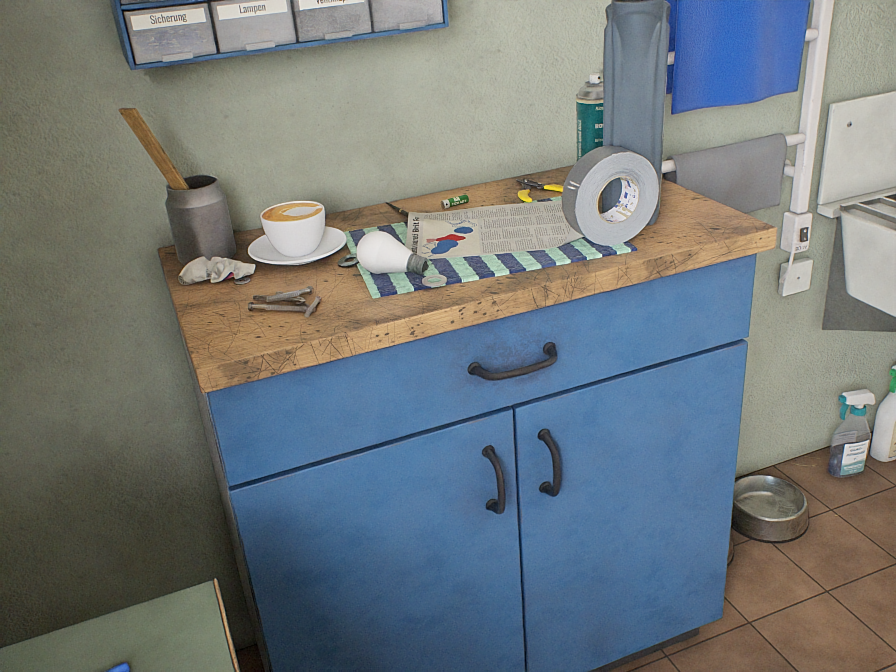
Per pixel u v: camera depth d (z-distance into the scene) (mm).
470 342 1215
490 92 1543
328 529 1254
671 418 1426
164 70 1329
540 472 1365
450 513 1329
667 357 1368
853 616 1794
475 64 1511
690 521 1550
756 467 2234
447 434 1266
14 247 1351
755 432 2178
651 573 1567
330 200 1513
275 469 1179
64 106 1298
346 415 1187
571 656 1577
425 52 1469
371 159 1511
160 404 1546
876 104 1867
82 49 1276
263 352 1071
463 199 1499
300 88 1416
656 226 1344
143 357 1499
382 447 1233
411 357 1188
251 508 1190
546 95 1586
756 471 2236
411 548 1328
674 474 1484
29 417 1467
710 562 1618
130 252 1420
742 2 1556
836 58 1801
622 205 1288
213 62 1351
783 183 1882
